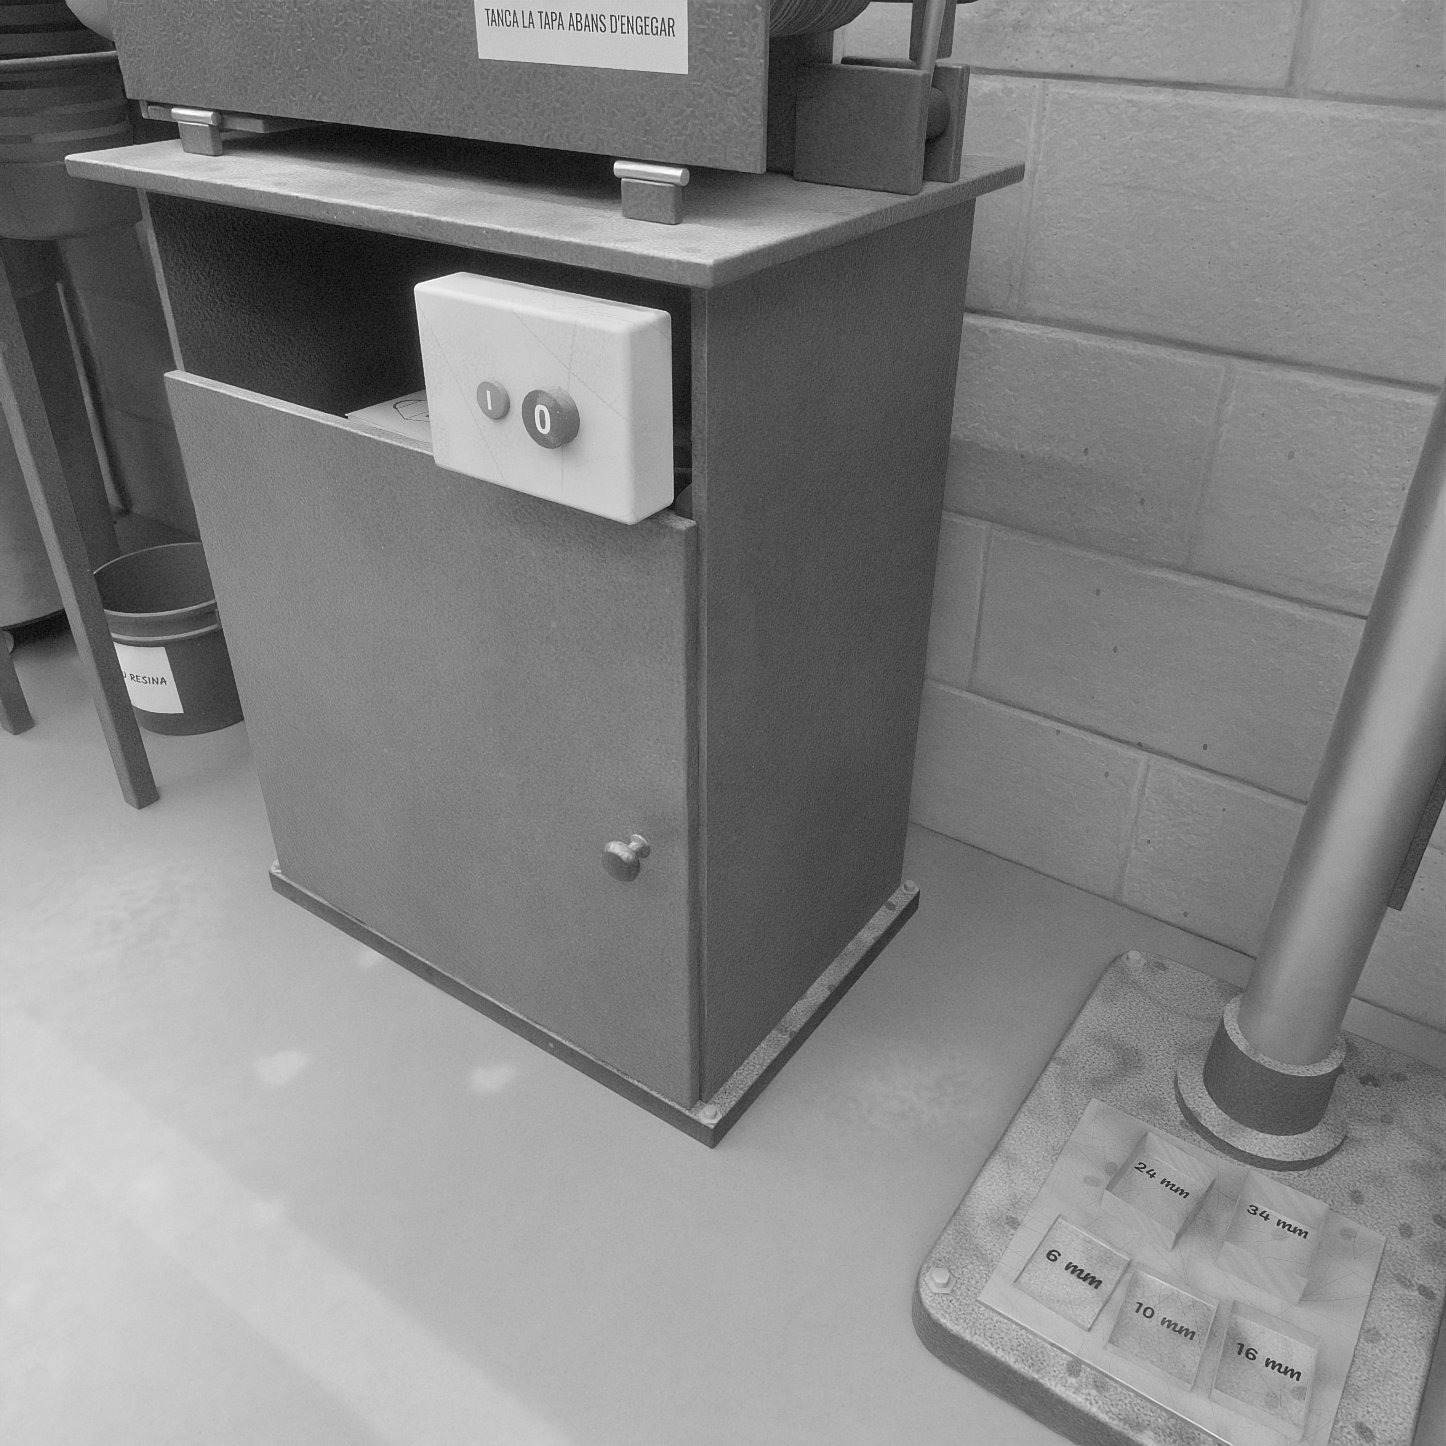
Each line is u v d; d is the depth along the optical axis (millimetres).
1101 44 993
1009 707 1334
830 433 892
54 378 1668
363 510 970
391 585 992
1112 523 1170
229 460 1047
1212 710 1195
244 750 1610
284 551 1060
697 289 720
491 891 1111
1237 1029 1026
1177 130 989
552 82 742
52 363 1660
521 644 930
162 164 920
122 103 1325
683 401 1202
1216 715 1195
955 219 947
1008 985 1262
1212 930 1306
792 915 1120
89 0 1014
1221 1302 912
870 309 883
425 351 783
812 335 829
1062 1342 886
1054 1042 1198
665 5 677
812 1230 1025
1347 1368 869
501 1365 927
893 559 1054
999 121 1066
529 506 858
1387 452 1005
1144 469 1129
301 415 963
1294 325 1003
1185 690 1202
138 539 2153
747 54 663
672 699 861
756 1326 954
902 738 1207
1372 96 905
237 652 1185
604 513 756
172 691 1593
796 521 892
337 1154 1085
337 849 1245
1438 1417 895
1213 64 953
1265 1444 825
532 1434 885
